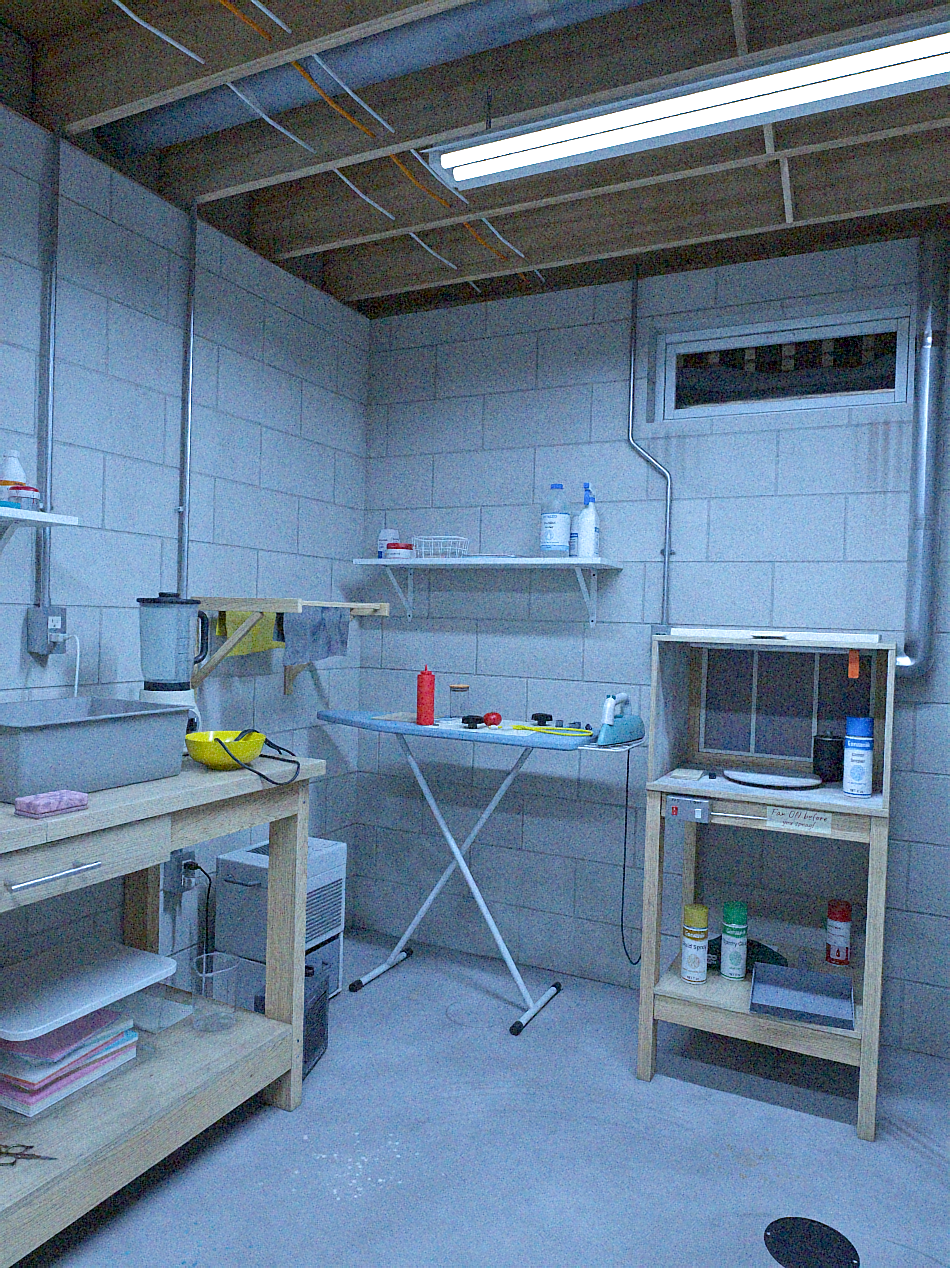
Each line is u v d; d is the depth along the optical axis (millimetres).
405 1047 2430
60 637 2047
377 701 3308
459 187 2038
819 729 2472
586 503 2743
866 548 2535
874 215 2693
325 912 2651
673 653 2427
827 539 2584
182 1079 1827
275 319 2829
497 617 3078
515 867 3051
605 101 1744
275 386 2841
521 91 1995
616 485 2878
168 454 2442
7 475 1927
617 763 2881
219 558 2639
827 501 2583
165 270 2406
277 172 2317
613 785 2887
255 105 2047
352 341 3221
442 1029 2543
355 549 3288
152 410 2384
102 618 2261
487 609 3095
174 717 1828
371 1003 2700
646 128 1765
